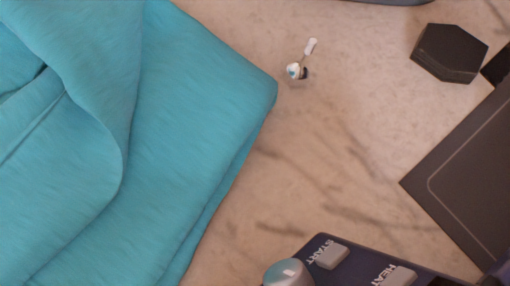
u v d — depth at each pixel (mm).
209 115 453
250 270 451
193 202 442
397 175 465
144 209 449
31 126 456
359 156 468
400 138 471
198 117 454
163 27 482
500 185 462
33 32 456
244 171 466
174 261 441
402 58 484
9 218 444
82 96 441
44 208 441
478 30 489
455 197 460
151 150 456
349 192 462
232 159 449
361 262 391
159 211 446
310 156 468
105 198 441
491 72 481
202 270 451
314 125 473
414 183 462
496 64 482
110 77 451
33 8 462
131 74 460
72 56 446
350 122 473
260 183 464
